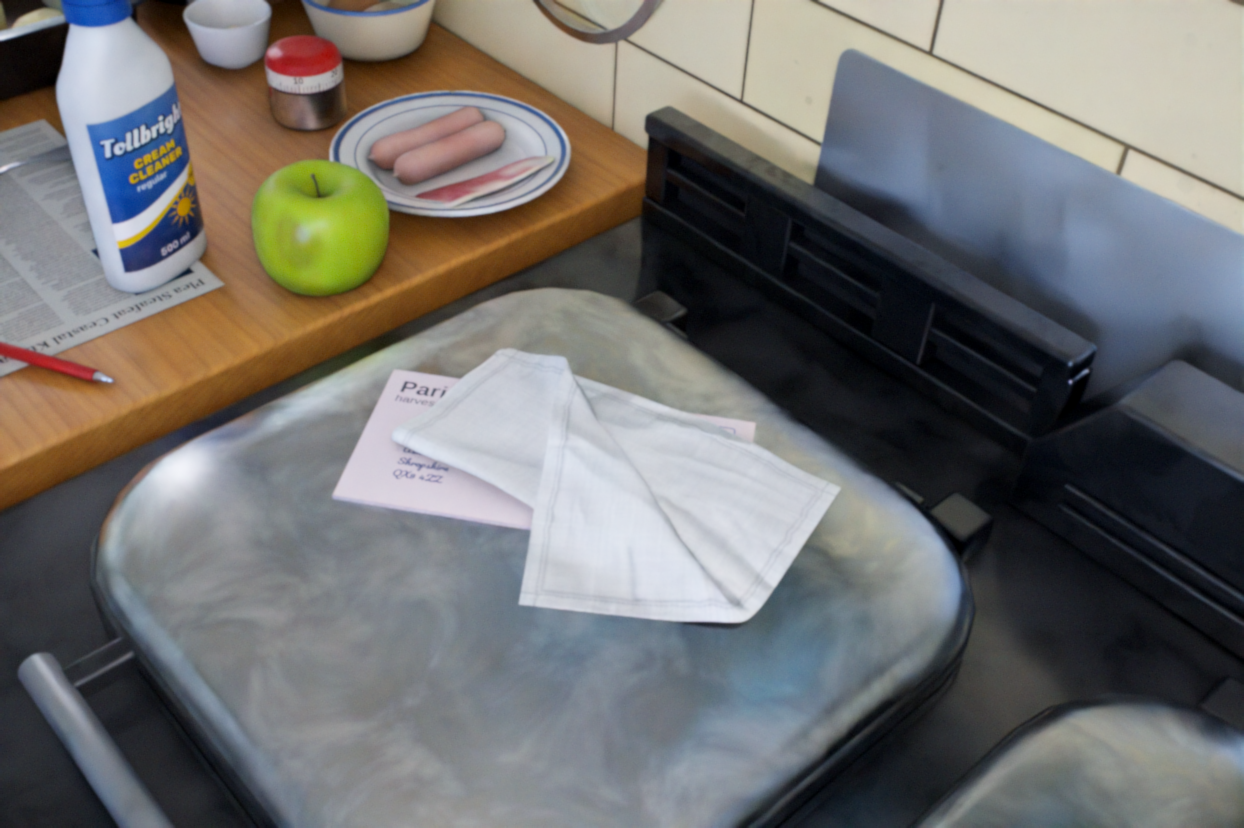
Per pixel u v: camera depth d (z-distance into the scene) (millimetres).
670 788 593
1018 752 622
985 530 771
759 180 920
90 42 804
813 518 717
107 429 825
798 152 971
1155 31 724
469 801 580
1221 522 703
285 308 911
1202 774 607
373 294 927
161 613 660
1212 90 714
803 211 898
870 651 658
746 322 946
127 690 686
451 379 788
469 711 614
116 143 836
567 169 1064
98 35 803
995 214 852
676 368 813
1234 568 709
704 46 999
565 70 1142
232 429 760
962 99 840
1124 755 614
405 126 1083
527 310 852
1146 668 726
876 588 685
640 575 675
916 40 848
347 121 1066
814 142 956
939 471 837
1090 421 741
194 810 636
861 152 916
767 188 916
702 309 956
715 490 723
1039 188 820
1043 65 786
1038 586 768
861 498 735
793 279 958
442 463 733
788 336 936
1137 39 734
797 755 620
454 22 1241
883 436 860
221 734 620
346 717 611
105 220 870
